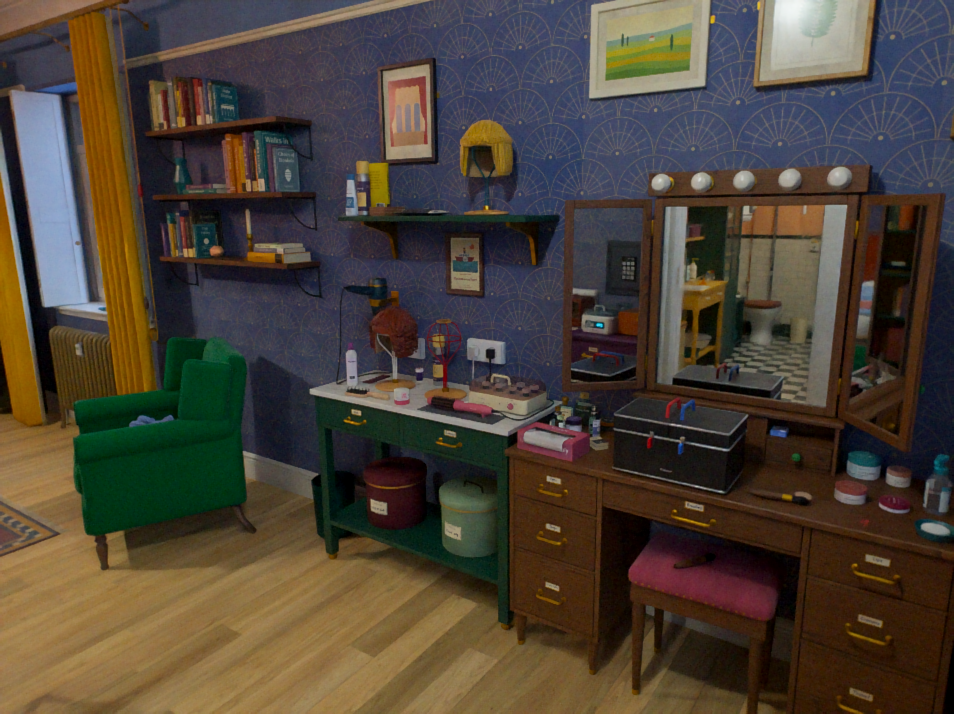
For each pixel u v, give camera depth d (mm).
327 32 2987
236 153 3205
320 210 3219
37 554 3093
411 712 2099
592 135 2378
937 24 1784
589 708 2108
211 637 2477
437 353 2839
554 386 2657
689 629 2492
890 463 2036
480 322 2805
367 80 2909
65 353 4648
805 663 1822
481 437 2378
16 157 4877
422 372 2911
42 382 5165
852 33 1870
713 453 1868
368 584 2810
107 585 2829
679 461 1930
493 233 2687
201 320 3947
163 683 2243
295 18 3083
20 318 4741
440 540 2764
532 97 2482
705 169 2182
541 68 2441
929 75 1813
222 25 3371
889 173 1903
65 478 3962
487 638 2452
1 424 4976
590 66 2311
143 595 2753
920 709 1680
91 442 2793
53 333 4692
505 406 2470
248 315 3685
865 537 1667
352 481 3193
